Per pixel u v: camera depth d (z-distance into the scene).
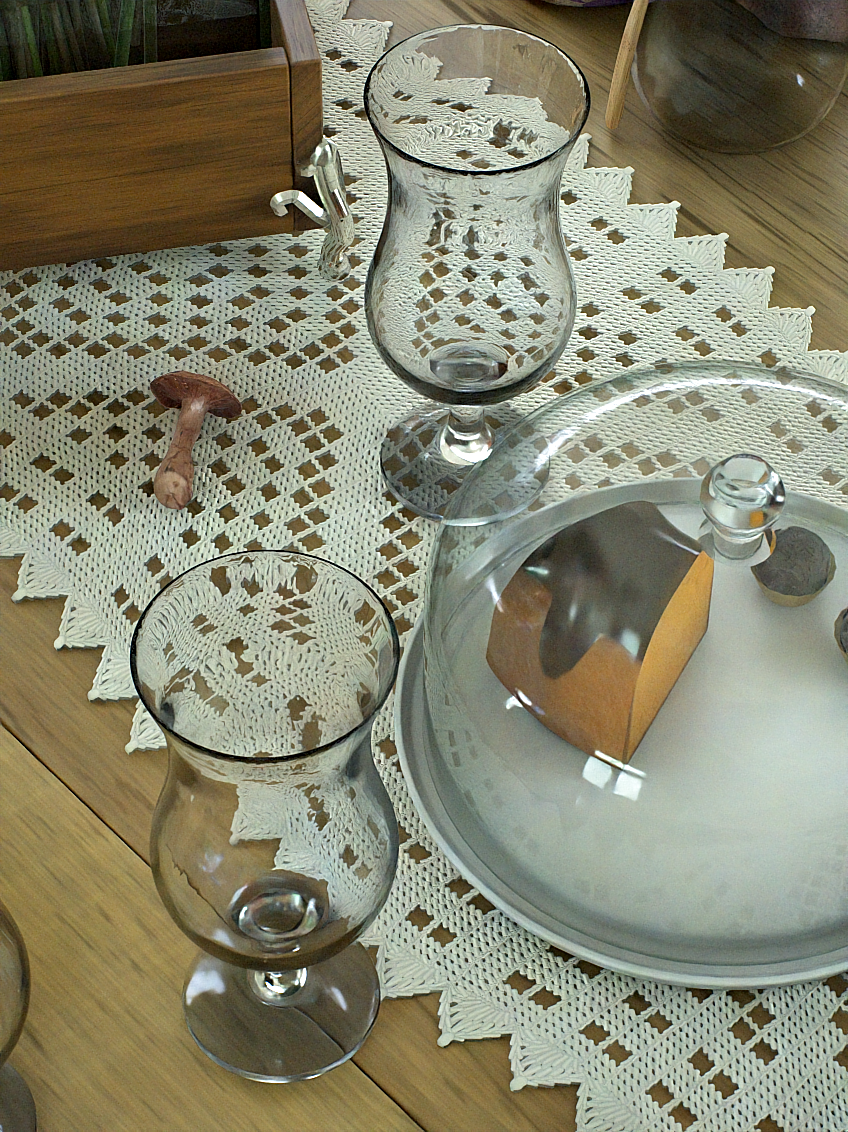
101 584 1.142
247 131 1.192
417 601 1.138
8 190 1.189
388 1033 1.015
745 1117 0.993
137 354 1.227
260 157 1.204
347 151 1.307
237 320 1.241
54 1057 1.008
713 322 1.239
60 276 1.255
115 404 1.208
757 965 1.024
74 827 1.070
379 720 1.100
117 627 1.128
